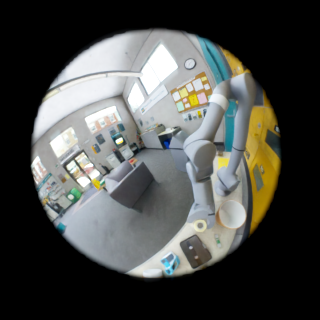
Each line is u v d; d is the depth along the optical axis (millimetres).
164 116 2281
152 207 865
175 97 1501
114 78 1573
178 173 1323
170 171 1490
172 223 546
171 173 1418
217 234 73
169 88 1410
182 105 1538
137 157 3420
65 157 1499
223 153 401
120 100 3218
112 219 757
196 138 121
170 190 1044
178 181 1143
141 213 811
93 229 494
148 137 3051
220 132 1197
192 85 975
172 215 647
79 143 2130
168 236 406
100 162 3007
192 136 139
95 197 1540
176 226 493
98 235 402
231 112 339
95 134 2688
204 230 117
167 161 1916
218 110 77
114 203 1147
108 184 738
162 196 997
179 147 1000
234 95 58
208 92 853
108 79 1443
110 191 584
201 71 596
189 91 1133
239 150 106
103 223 663
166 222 583
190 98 1249
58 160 1197
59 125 1125
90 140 2541
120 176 1106
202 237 96
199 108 1273
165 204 841
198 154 107
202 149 102
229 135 566
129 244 350
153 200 985
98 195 1606
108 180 872
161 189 1144
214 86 674
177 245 104
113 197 557
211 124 94
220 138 1272
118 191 617
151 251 262
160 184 1267
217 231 85
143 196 1137
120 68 1192
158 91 1679
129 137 4044
